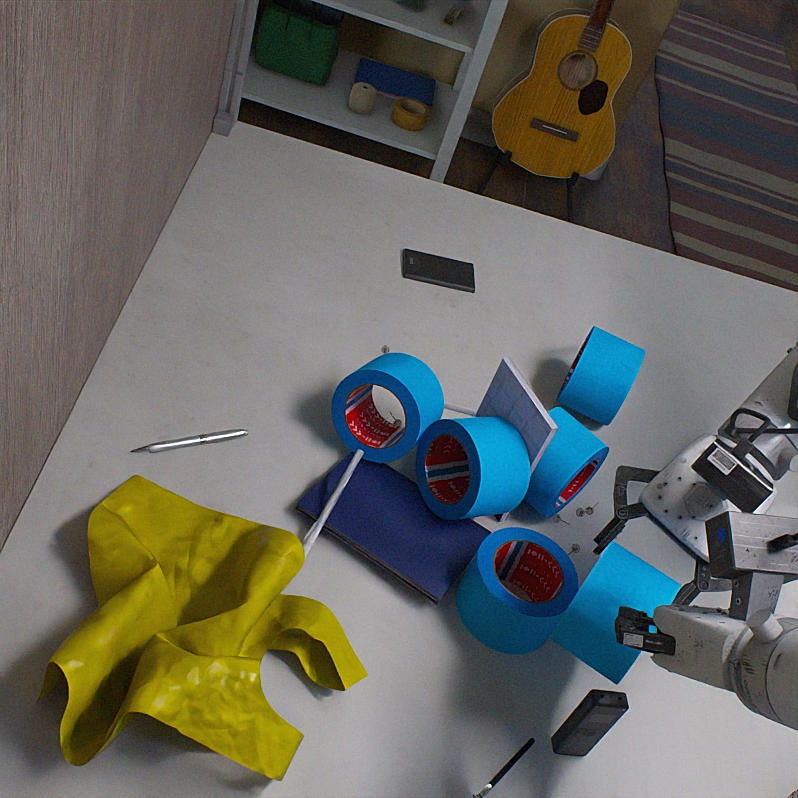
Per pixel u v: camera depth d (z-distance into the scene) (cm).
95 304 111.5
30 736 88.1
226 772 90.6
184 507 108.2
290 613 100.2
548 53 295.0
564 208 327.3
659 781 101.9
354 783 93.1
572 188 337.7
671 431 140.7
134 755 89.4
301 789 91.4
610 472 131.5
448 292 149.0
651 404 143.6
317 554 109.9
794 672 66.4
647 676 110.5
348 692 99.4
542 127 305.8
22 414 93.4
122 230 114.7
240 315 133.2
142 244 129.5
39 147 76.1
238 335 130.5
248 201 151.3
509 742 100.3
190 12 118.3
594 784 99.7
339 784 92.7
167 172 132.8
